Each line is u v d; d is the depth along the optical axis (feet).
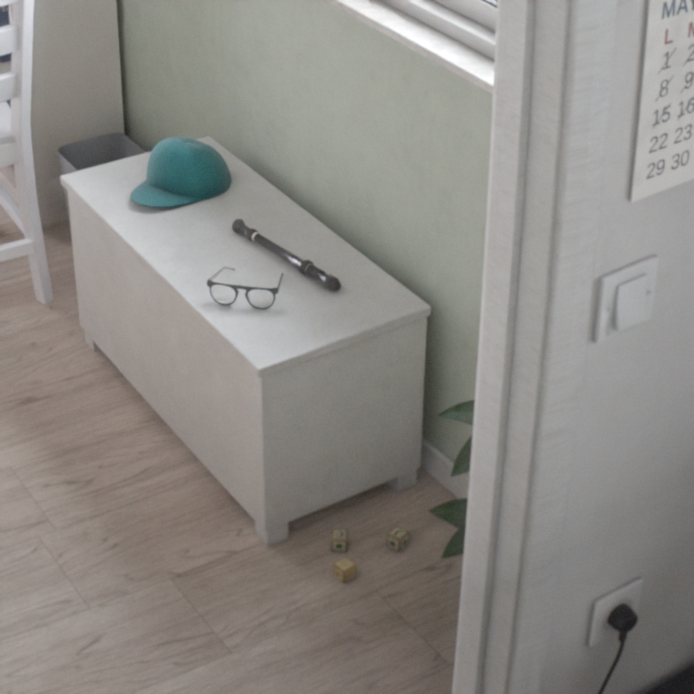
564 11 4.648
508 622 5.676
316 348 8.920
